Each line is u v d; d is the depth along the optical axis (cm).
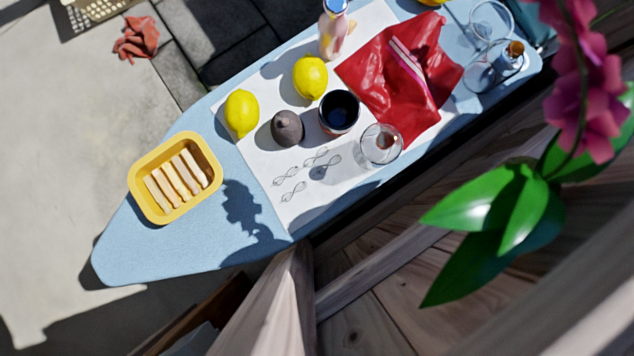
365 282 73.0
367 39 87.0
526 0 33.0
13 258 169.8
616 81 27.4
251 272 169.8
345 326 62.6
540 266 36.2
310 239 170.9
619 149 36.7
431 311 47.7
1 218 171.3
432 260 65.6
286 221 83.9
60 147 173.9
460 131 174.5
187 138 79.5
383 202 164.8
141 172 80.7
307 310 58.8
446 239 71.4
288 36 177.8
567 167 39.4
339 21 69.9
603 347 21.7
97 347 167.0
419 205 122.4
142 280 83.2
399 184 174.4
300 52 86.7
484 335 28.3
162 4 179.0
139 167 78.9
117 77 176.3
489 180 37.7
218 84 176.0
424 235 73.6
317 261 139.8
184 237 83.7
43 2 180.5
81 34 178.0
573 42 31.1
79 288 169.0
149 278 83.2
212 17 178.4
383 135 66.9
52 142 174.0
